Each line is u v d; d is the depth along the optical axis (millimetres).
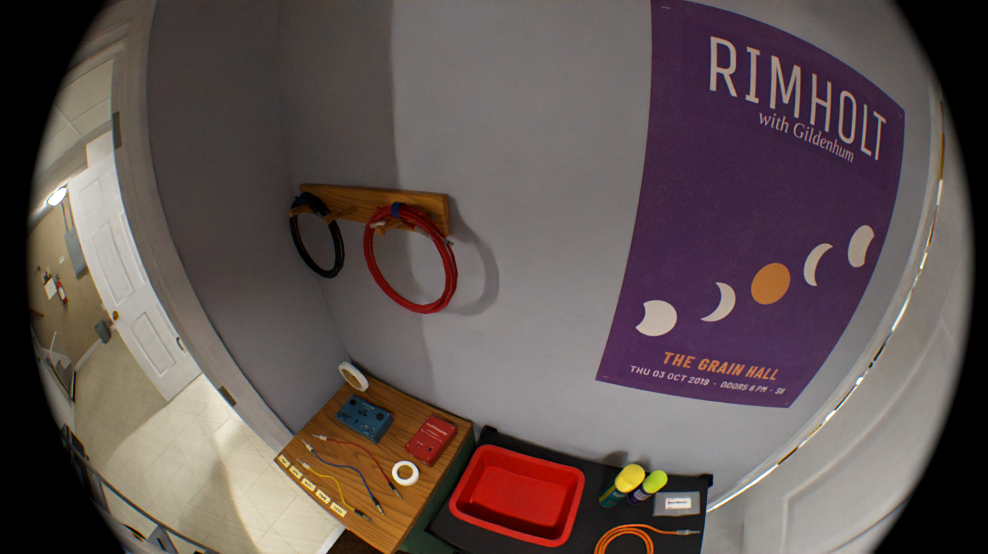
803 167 223
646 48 255
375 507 505
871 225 180
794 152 223
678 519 440
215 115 371
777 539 231
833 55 125
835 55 123
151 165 252
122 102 147
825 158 199
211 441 1105
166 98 239
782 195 254
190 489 700
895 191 129
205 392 1434
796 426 365
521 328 527
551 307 479
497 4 288
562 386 561
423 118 409
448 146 416
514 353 566
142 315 1032
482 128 384
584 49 285
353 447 647
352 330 810
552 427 648
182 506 544
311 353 767
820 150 200
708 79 240
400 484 573
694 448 509
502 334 553
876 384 184
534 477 599
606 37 267
